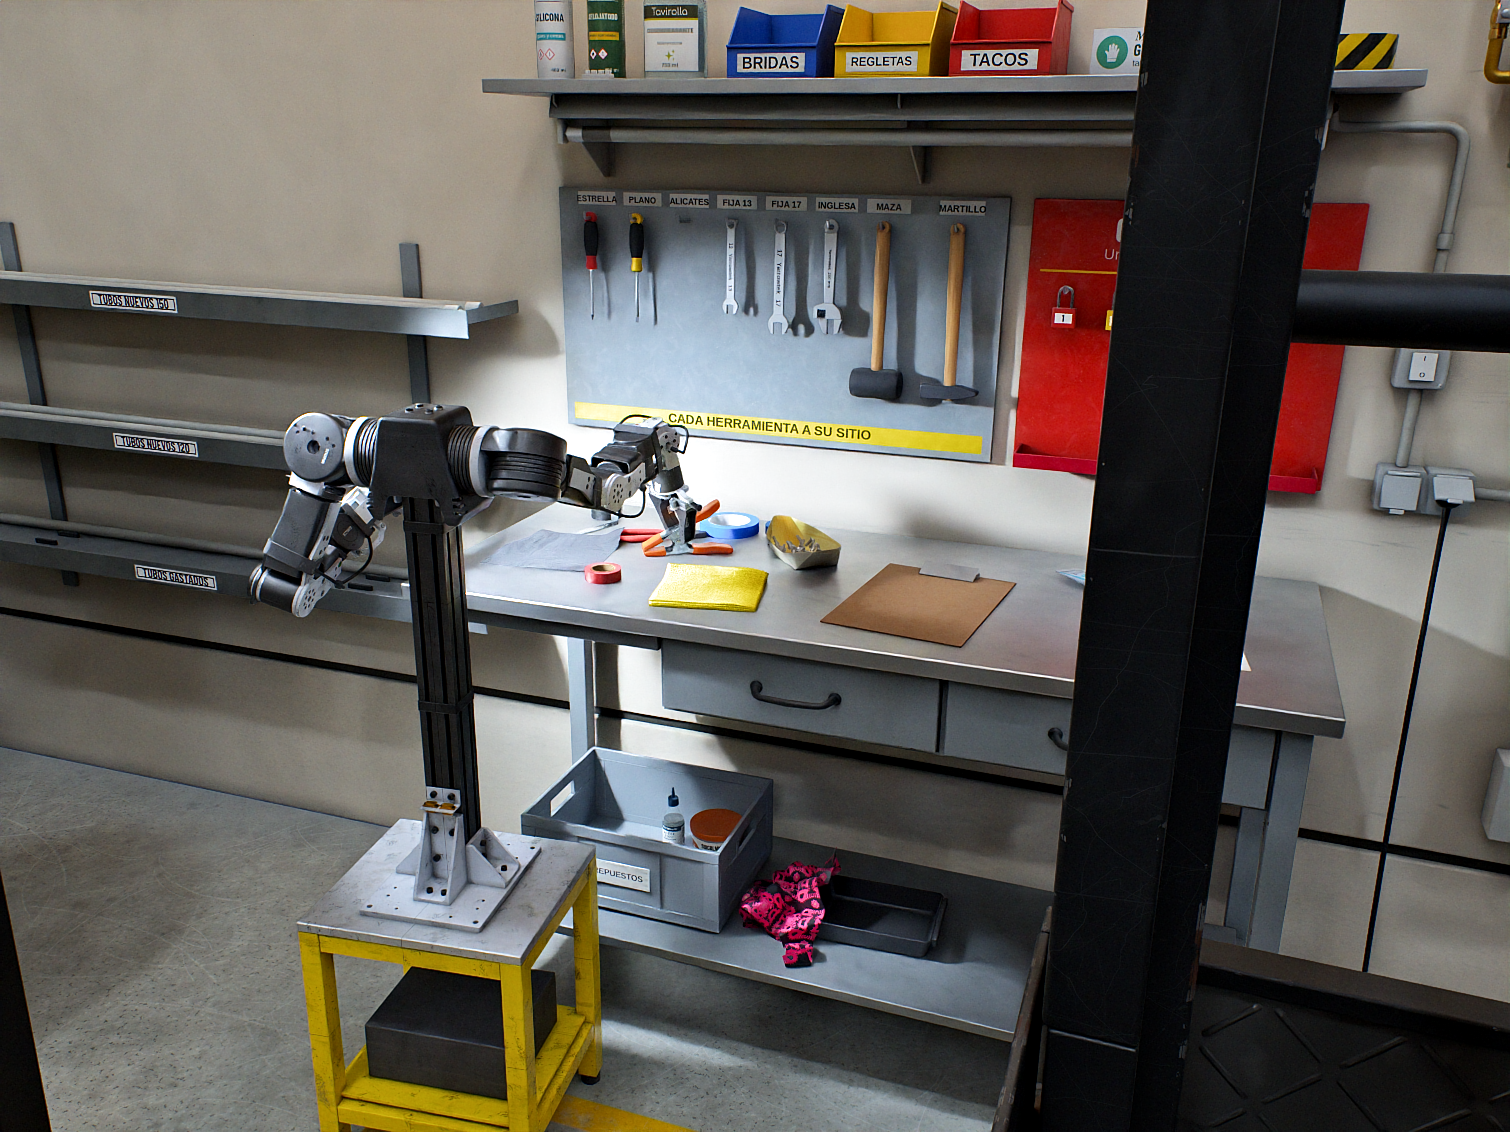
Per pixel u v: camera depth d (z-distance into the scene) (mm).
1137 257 428
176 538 2962
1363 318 446
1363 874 2294
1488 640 2104
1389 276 446
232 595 2753
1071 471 2150
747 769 2677
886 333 2271
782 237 2251
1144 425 444
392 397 2698
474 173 2473
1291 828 1738
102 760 3356
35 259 2913
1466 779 2183
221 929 2687
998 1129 480
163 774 3294
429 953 1875
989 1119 2188
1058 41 1905
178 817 3124
